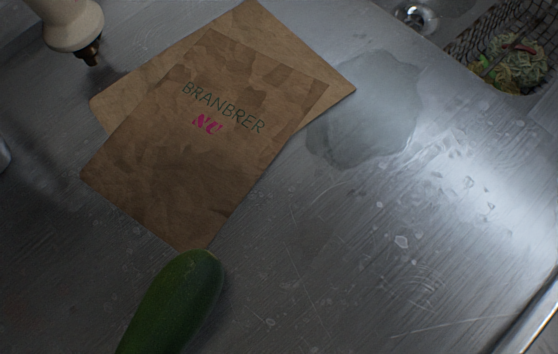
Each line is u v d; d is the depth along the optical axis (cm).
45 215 44.4
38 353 38.7
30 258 42.6
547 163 42.5
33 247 43.0
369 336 37.4
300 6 53.1
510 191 41.7
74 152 47.2
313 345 37.5
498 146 43.7
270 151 44.9
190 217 42.8
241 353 37.7
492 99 46.0
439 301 38.1
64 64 52.5
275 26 51.9
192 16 53.8
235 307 39.3
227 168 44.6
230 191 43.5
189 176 44.5
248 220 42.6
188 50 51.2
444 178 42.8
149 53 51.9
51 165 46.8
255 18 52.7
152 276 41.0
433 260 39.6
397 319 37.8
